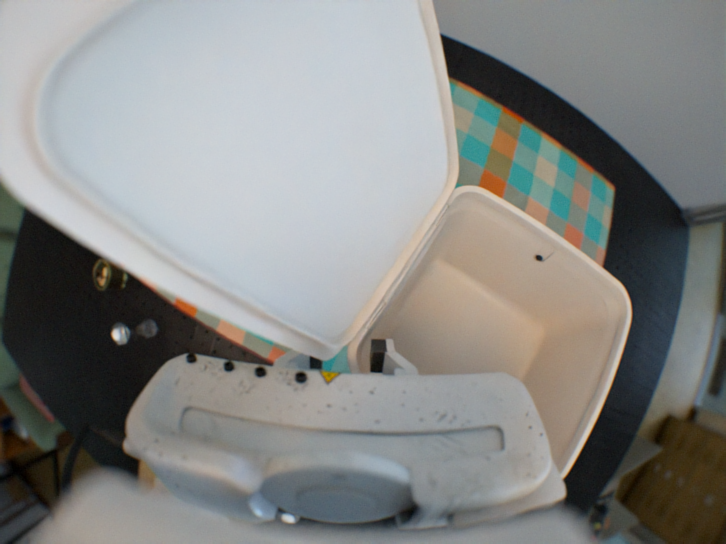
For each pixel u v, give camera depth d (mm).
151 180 58
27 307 440
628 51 224
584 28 245
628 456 569
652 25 162
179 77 51
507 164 419
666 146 314
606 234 406
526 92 426
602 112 379
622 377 389
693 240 1239
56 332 431
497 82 429
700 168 278
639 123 327
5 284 721
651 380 383
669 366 1199
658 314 392
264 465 82
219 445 86
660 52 185
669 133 286
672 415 1101
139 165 54
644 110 294
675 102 228
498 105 425
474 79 430
